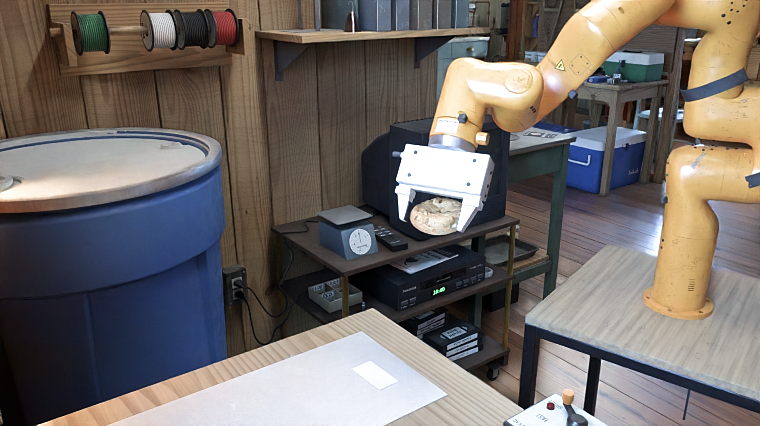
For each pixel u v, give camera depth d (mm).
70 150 1457
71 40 1404
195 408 920
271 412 911
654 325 1128
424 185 923
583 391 2175
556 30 4951
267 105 1892
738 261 3220
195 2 1667
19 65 1482
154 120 1704
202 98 1766
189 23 1549
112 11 1552
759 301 1215
